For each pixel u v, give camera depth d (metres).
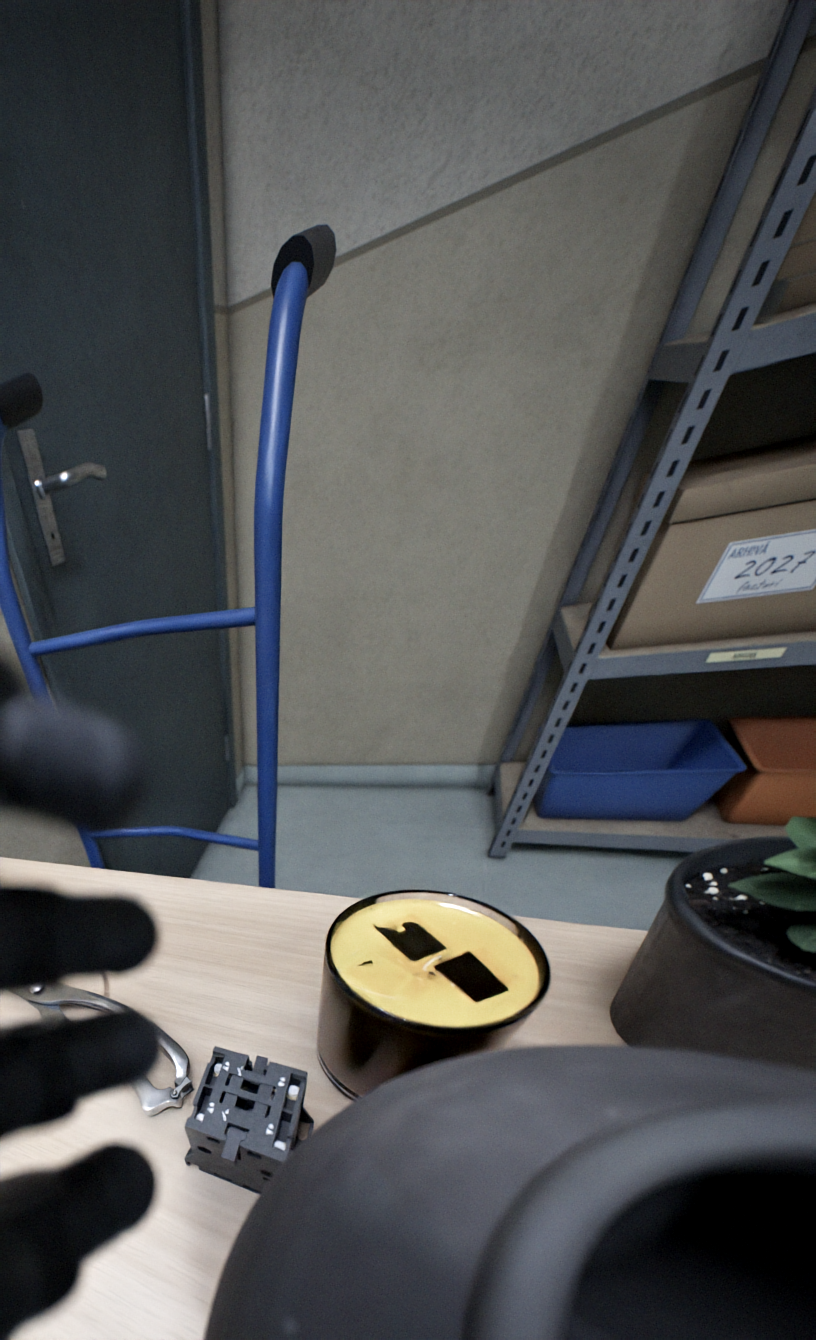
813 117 0.557
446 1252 0.078
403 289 0.978
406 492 1.182
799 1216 0.129
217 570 1.307
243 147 0.940
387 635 1.406
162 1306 0.209
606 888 1.190
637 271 0.863
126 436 0.850
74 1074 0.067
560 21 0.747
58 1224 0.060
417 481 1.161
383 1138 0.103
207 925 0.371
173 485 1.025
